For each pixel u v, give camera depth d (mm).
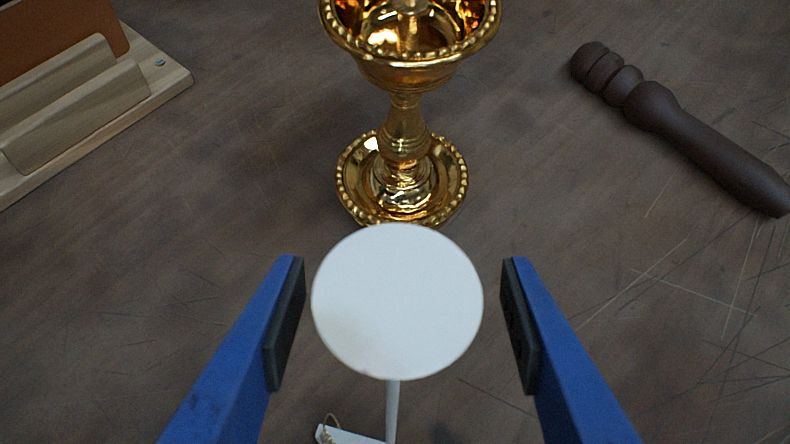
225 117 312
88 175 289
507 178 291
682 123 287
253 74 330
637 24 361
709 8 371
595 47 310
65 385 230
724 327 248
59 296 252
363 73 205
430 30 213
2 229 271
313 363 237
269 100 319
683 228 276
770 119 317
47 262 261
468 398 230
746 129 313
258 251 266
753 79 335
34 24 275
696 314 251
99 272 259
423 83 196
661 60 342
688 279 261
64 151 285
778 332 247
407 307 88
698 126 284
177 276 258
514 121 313
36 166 276
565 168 295
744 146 306
